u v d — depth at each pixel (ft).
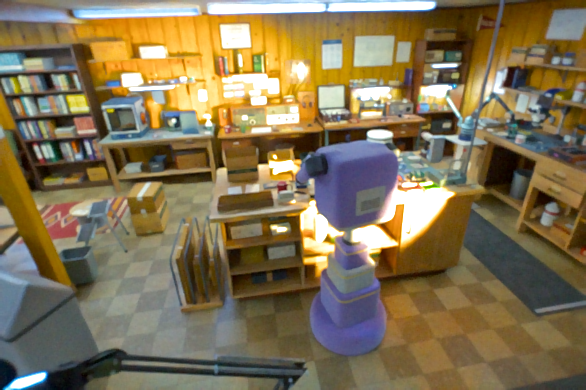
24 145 14.400
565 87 11.500
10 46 12.684
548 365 7.018
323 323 7.468
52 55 13.870
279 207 7.586
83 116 14.632
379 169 5.784
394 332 7.872
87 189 15.632
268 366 2.663
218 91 15.809
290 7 10.698
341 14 15.242
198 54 14.953
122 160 16.196
